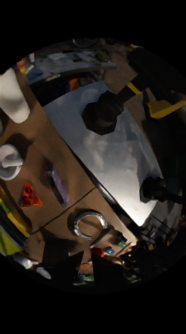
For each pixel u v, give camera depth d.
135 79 0.148
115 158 0.517
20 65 0.281
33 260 0.219
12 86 0.084
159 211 1.738
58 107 0.401
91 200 0.311
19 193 0.228
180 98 0.066
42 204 0.255
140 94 1.446
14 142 0.219
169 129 1.846
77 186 0.294
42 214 0.254
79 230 0.298
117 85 1.239
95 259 0.084
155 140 1.555
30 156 0.242
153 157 0.645
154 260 0.122
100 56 0.526
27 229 0.210
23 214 0.230
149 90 1.602
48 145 0.260
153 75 0.055
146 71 0.062
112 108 0.349
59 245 0.242
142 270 0.126
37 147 0.248
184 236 0.112
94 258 0.089
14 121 0.194
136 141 0.573
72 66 0.496
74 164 0.289
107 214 0.336
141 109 1.425
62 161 0.276
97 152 0.479
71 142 0.433
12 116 0.162
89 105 0.447
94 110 0.392
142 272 0.128
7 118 0.200
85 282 0.286
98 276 0.059
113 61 1.230
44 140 0.255
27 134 0.234
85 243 0.308
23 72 0.333
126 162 0.545
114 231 0.354
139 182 0.591
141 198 0.596
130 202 0.570
